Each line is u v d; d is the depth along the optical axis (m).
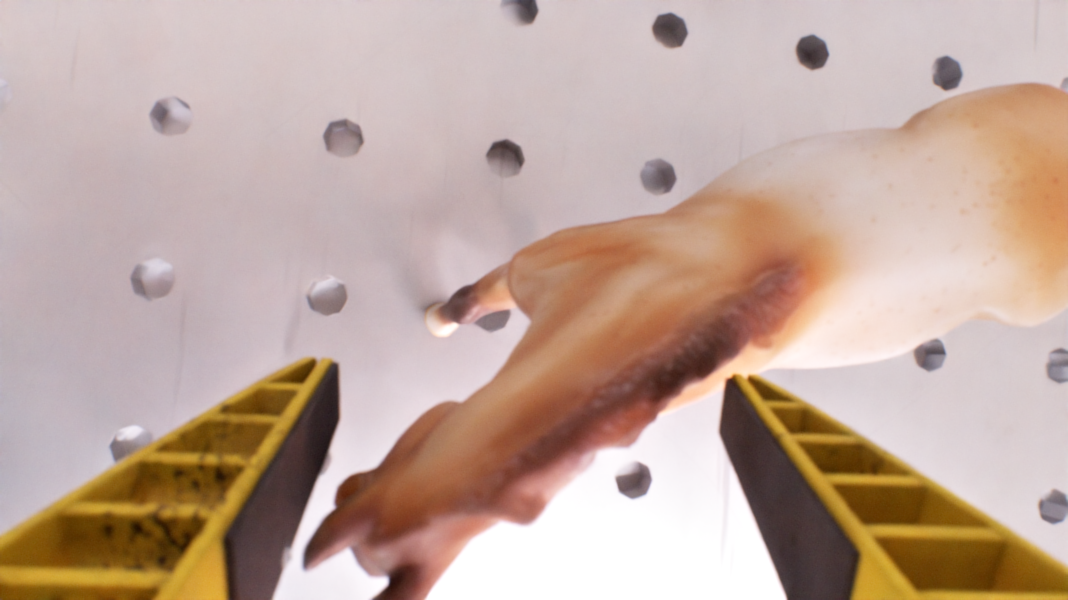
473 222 0.267
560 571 0.267
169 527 0.086
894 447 0.287
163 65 0.254
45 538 0.083
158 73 0.254
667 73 0.280
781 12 0.288
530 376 0.122
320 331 0.258
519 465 0.113
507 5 0.285
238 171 0.257
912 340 0.169
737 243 0.151
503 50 0.272
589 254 0.159
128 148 0.252
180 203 0.253
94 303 0.248
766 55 0.287
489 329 0.279
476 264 0.267
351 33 0.264
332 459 0.257
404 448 0.127
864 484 0.101
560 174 0.273
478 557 0.263
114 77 0.252
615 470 0.271
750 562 0.277
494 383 0.125
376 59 0.265
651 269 0.146
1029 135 0.159
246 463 0.098
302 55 0.261
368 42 0.265
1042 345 0.298
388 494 0.117
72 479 0.245
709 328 0.134
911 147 0.161
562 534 0.267
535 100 0.273
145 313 0.250
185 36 0.256
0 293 0.244
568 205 0.273
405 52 0.267
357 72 0.264
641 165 0.277
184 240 0.253
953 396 0.292
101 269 0.249
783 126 0.286
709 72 0.283
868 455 0.112
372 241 0.262
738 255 0.149
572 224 0.273
